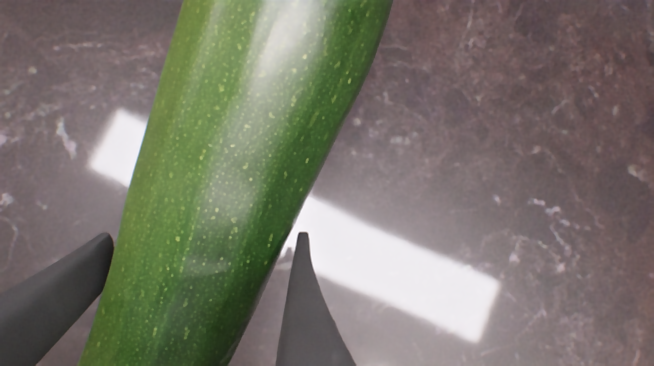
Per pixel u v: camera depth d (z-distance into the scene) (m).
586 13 0.226
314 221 0.201
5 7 0.202
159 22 0.207
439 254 0.204
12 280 0.187
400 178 0.207
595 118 0.219
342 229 0.202
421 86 0.214
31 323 0.105
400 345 0.197
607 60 0.224
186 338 0.121
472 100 0.215
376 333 0.197
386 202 0.205
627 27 0.227
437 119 0.212
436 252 0.204
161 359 0.119
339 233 0.201
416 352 0.197
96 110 0.200
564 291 0.206
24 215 0.191
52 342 0.113
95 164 0.196
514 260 0.206
